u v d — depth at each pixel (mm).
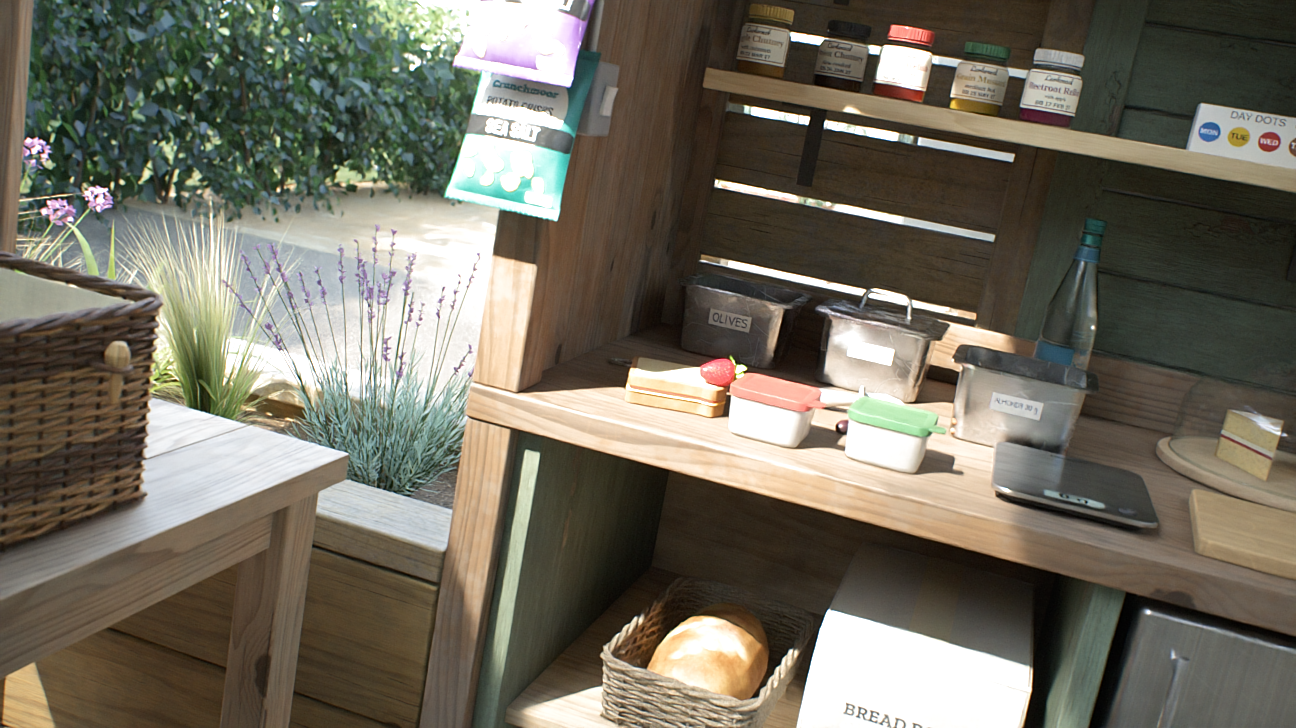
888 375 1726
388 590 1605
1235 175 1567
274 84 11019
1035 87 1660
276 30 11520
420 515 1673
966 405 1566
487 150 1325
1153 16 1800
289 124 11229
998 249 1914
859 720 1459
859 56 1803
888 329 1701
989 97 1751
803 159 1970
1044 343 1781
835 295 2052
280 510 1446
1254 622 1216
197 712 1733
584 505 1664
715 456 1359
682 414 1466
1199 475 1568
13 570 1057
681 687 1500
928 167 1977
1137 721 1284
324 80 12171
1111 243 1864
